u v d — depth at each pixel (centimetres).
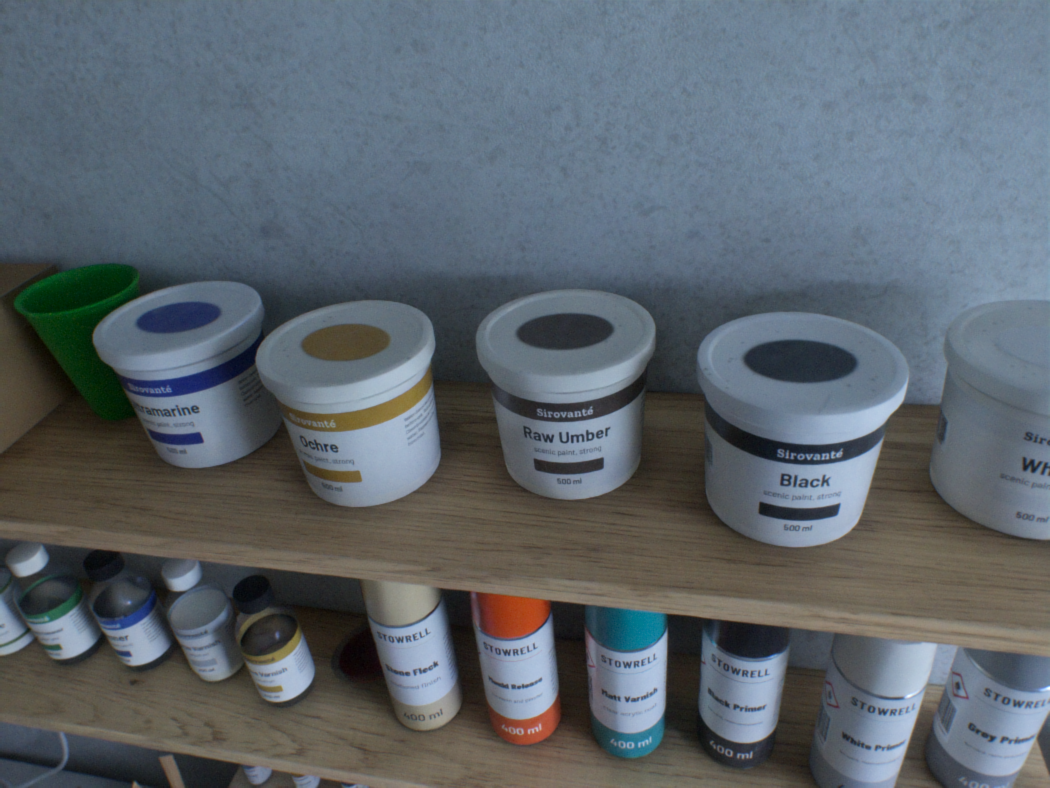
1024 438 39.9
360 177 54.2
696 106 46.9
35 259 64.6
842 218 48.8
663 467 50.9
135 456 56.6
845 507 42.6
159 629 76.3
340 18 48.5
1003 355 41.3
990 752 57.0
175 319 52.9
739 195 49.3
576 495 48.5
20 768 115.9
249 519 49.8
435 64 48.8
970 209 46.9
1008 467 41.3
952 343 42.3
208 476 53.9
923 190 46.8
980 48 42.2
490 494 50.0
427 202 54.2
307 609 82.5
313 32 49.4
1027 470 40.7
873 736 55.5
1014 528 43.1
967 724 57.1
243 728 71.1
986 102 43.6
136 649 75.1
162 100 54.2
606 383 43.4
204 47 51.4
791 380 40.8
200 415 52.1
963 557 42.4
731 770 64.2
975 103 43.7
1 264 62.9
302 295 60.8
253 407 54.5
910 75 43.6
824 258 50.4
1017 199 46.0
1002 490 42.2
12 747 119.5
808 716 67.7
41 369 61.6
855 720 55.5
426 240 55.9
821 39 43.6
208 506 51.2
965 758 58.6
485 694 67.4
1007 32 41.5
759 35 44.1
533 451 47.2
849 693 54.8
